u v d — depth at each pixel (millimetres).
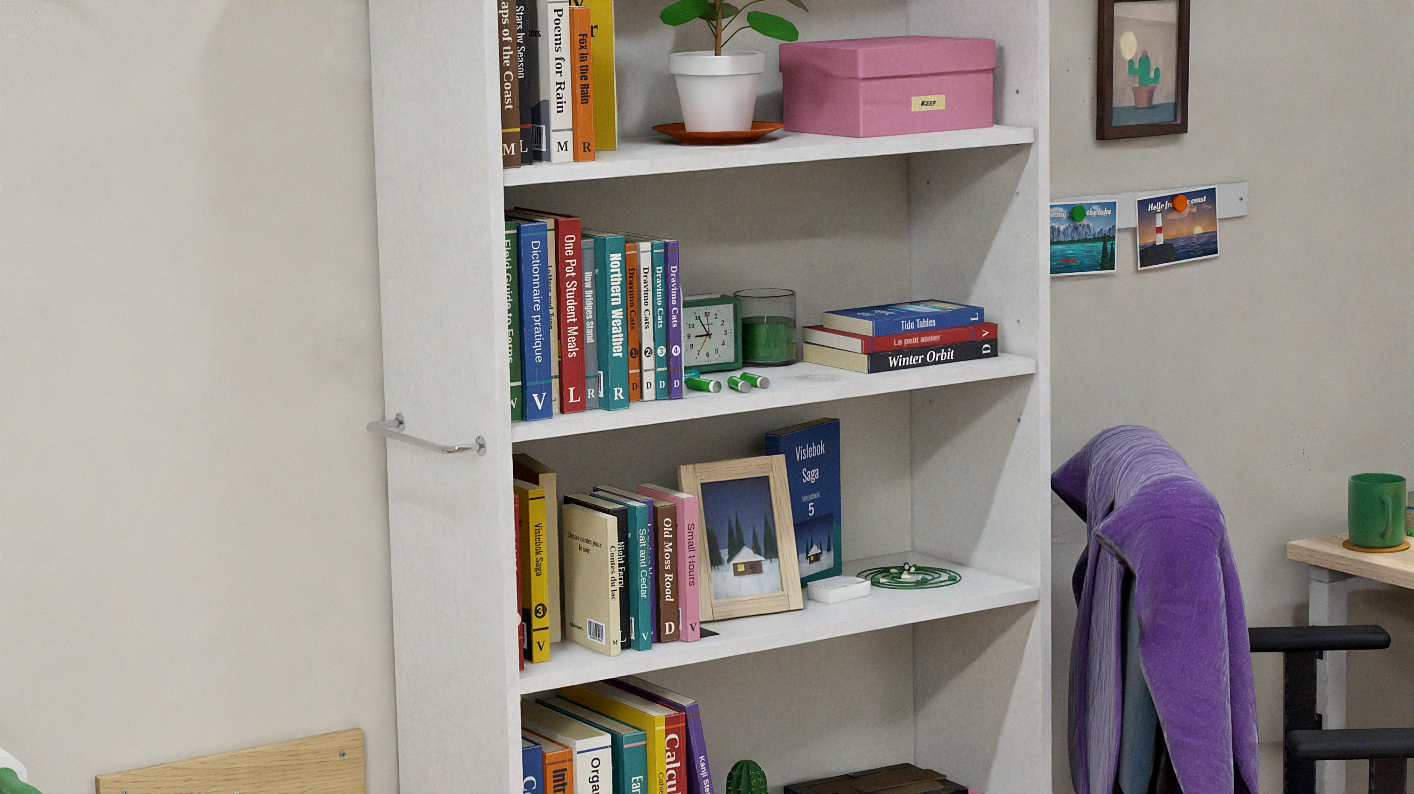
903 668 4245
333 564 3770
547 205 3846
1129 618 3929
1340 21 4561
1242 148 4488
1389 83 4630
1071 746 4162
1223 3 4433
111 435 3592
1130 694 3874
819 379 3829
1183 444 4499
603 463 3939
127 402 3598
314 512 3747
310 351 3717
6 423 3521
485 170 3487
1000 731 4103
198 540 3669
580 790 3679
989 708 4118
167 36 3567
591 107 3571
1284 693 4318
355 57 3700
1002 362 3930
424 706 3760
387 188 3693
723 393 3742
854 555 4175
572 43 3553
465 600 3641
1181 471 3847
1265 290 4548
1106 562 4047
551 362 3610
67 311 3544
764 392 3743
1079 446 4392
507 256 3542
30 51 3481
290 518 3731
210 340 3644
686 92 3775
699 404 3681
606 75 3702
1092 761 4075
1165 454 3941
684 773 3758
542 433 3568
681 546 3730
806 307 4080
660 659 3694
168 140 3584
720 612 3846
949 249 4082
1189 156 4435
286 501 3725
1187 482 3797
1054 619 4408
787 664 4137
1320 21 4539
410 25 3599
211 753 3714
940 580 4043
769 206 4027
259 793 3739
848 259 4107
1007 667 4075
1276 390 4585
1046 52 3892
